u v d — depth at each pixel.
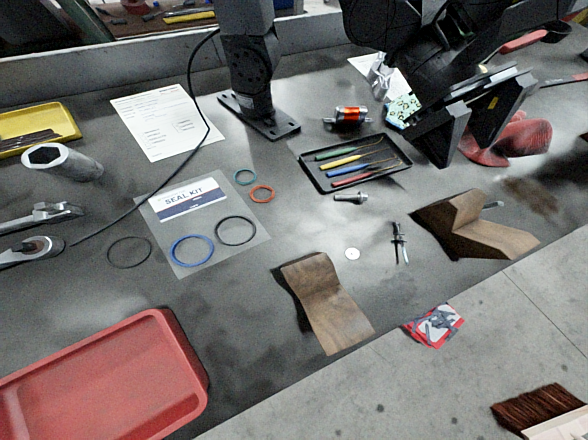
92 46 0.303
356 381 0.904
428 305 0.261
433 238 0.296
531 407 0.863
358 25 0.184
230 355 0.226
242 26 0.201
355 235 0.290
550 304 1.090
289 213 0.296
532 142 0.323
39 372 0.206
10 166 0.294
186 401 0.200
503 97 0.219
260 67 0.240
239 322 0.239
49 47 1.243
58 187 0.287
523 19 0.142
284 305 0.249
